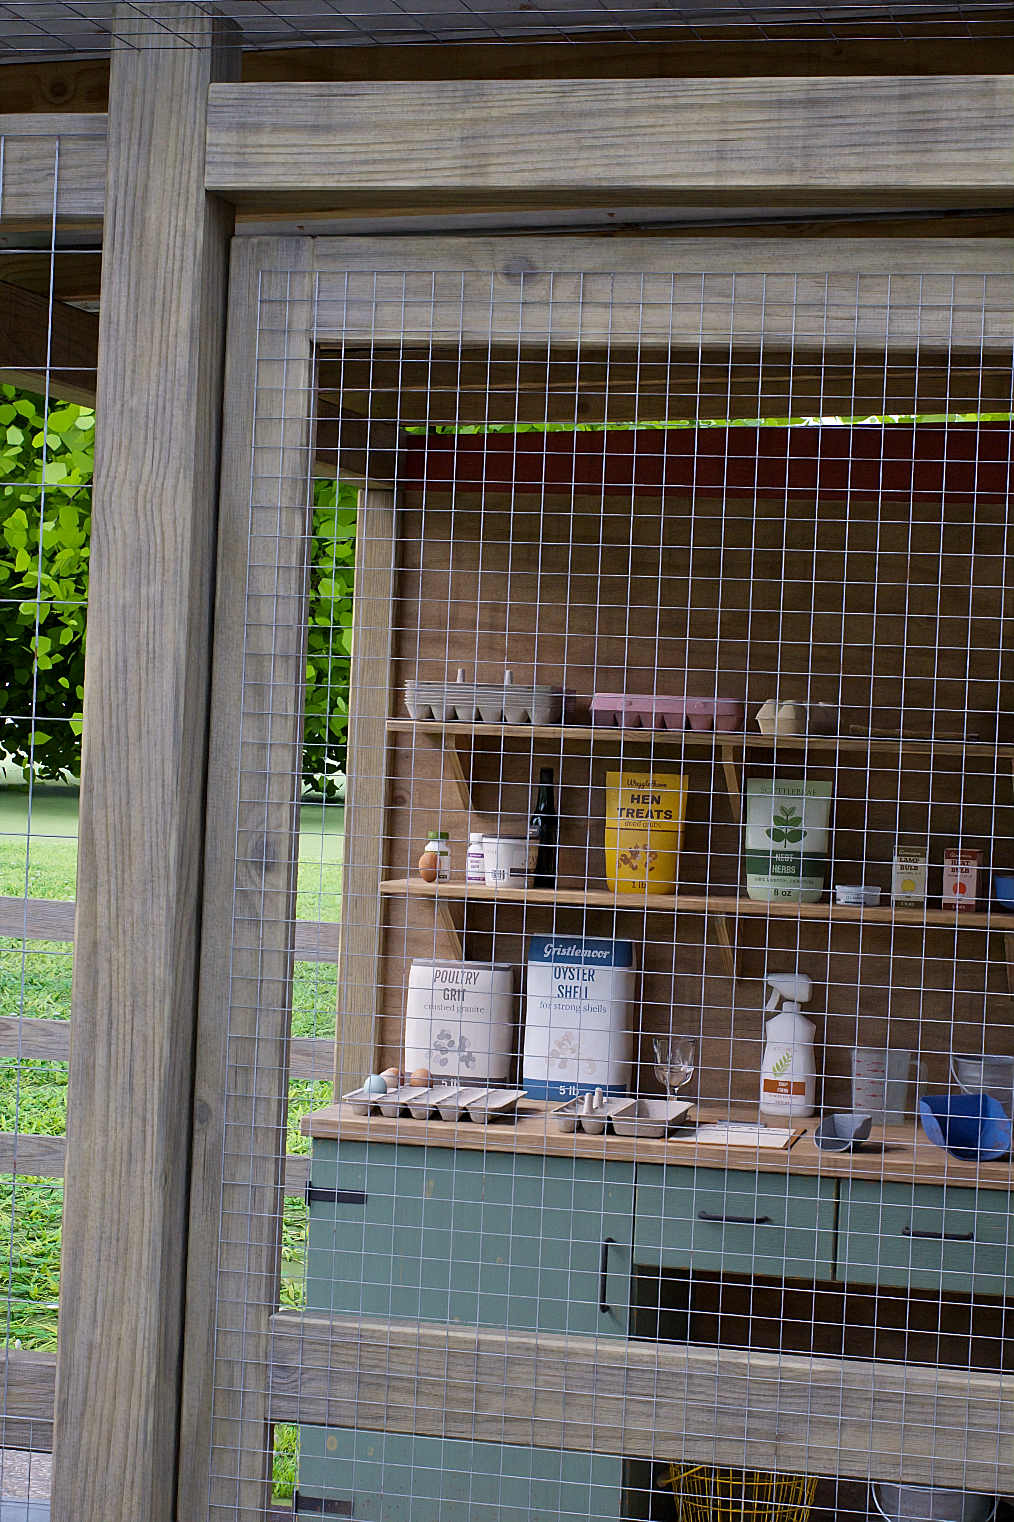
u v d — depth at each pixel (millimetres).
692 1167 5538
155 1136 2662
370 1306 5681
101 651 2675
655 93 2559
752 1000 6118
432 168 2605
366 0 3121
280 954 2693
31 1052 8785
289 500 2691
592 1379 2623
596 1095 5785
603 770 6193
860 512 6070
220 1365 2704
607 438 6193
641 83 2562
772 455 6112
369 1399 2671
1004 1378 2557
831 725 5964
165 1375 2692
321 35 3229
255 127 2643
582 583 6204
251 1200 2698
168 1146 2674
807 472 6095
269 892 2695
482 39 3208
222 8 3157
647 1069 6169
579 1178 5586
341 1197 5693
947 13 3092
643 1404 2613
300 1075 8591
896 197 2551
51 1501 2688
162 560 2662
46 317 4502
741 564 6126
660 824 6035
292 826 2703
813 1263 5483
